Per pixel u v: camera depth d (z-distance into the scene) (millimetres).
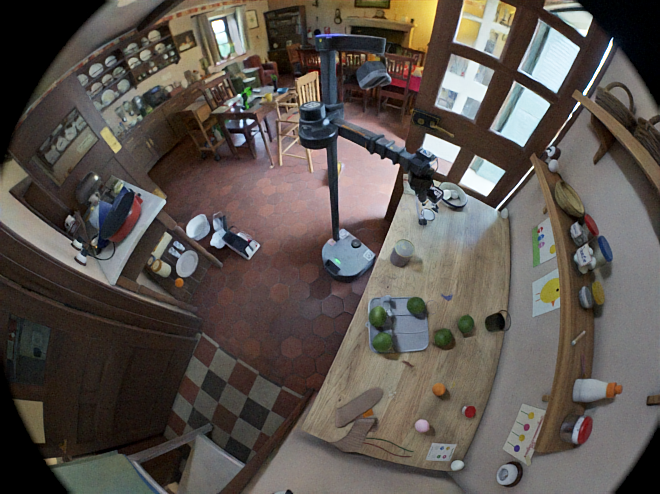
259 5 1874
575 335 238
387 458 481
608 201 232
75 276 370
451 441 488
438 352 630
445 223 847
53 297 256
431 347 638
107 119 1194
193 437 807
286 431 517
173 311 1060
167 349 1002
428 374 601
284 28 2688
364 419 534
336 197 1048
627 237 165
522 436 299
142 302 797
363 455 534
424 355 628
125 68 861
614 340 161
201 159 2261
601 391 119
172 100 1876
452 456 460
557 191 371
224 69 2445
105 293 545
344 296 1482
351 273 1381
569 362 218
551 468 143
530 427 294
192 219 1659
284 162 2098
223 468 752
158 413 901
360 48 357
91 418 333
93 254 678
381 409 559
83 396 326
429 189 626
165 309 986
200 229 1725
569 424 147
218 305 1444
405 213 864
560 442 147
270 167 2056
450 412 537
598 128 180
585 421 118
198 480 669
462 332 627
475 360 608
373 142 522
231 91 1623
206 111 1580
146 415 783
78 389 307
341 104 571
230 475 735
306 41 2981
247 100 1437
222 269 1569
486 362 601
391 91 2136
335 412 557
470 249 794
